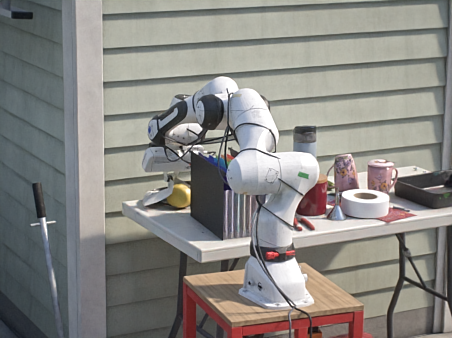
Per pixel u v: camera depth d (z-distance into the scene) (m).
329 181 4.345
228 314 3.192
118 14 4.091
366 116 4.642
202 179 3.880
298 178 3.268
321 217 4.014
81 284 4.223
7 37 4.705
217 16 4.263
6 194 4.940
